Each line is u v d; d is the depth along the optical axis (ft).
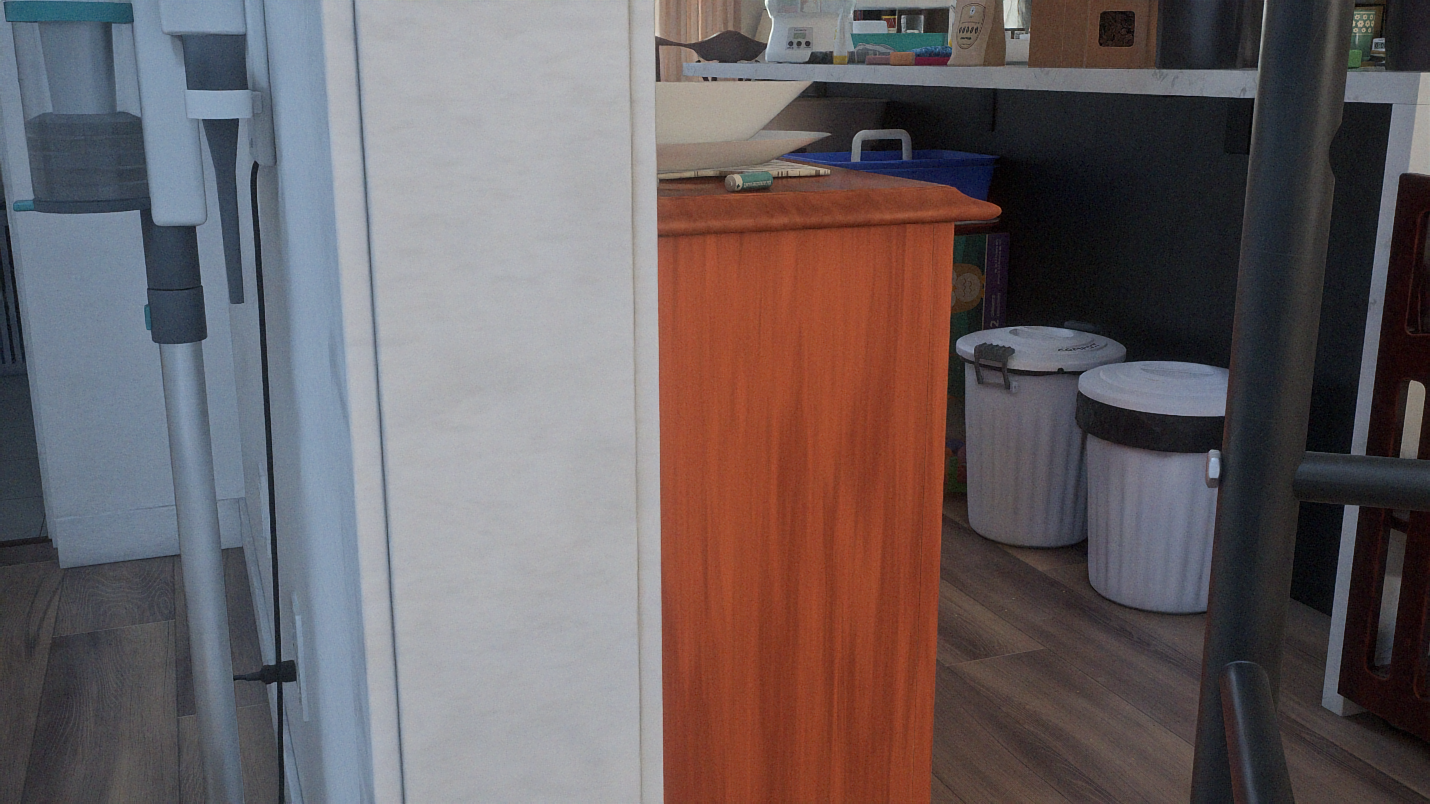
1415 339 5.870
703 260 3.849
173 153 3.562
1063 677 7.040
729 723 4.231
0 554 8.789
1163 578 7.744
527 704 2.218
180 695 6.854
